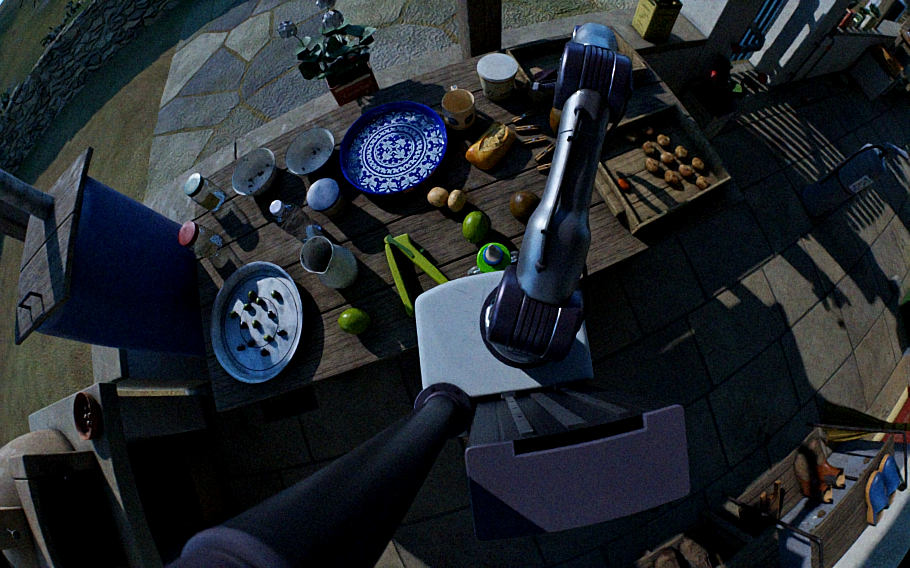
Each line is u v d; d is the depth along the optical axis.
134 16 2.953
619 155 0.794
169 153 2.109
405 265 0.777
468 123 0.837
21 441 0.520
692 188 0.748
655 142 0.796
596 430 0.460
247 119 2.060
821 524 0.524
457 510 1.255
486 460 0.228
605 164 0.791
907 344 1.017
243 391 0.725
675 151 0.770
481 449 0.231
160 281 0.746
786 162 1.541
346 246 0.807
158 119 2.294
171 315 0.801
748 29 1.429
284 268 0.815
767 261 1.397
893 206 1.312
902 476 0.440
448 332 0.517
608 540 1.125
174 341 0.856
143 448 1.397
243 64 2.296
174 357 1.304
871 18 1.002
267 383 0.726
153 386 1.219
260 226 0.857
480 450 0.230
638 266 1.481
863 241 1.305
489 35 0.978
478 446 0.232
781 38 1.416
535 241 0.350
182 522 1.106
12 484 0.359
